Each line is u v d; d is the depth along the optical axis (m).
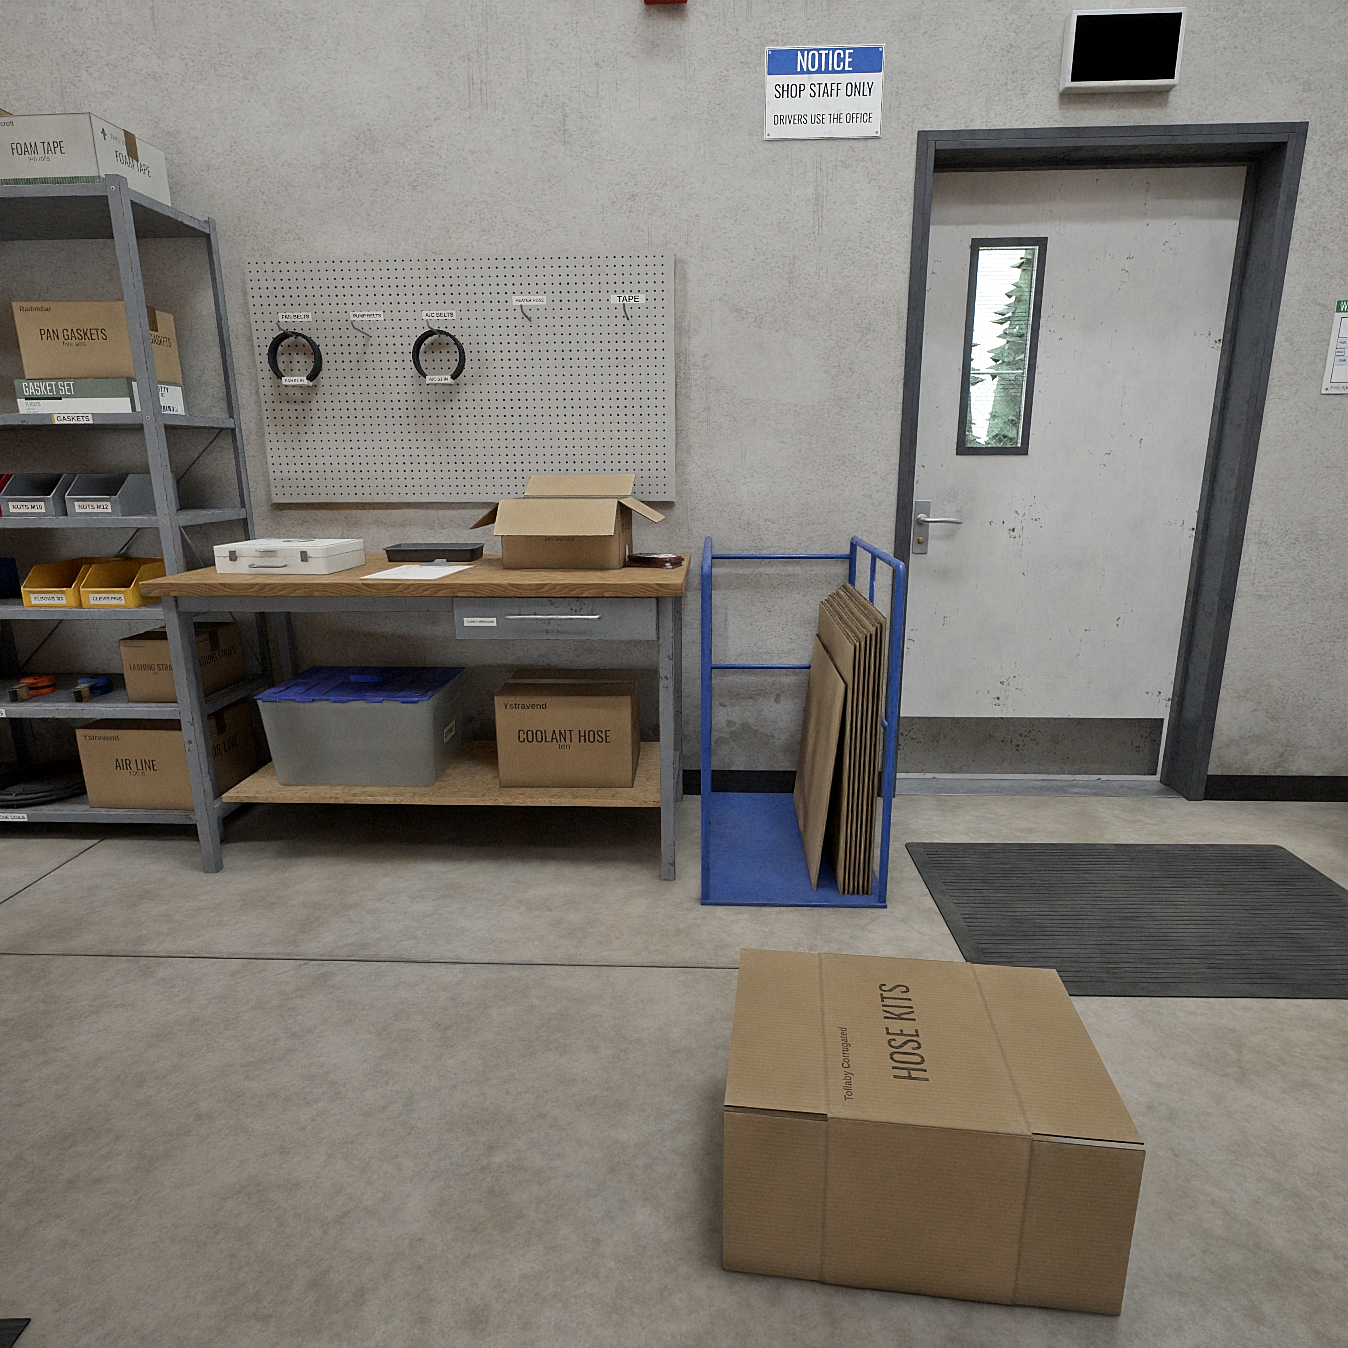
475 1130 1.584
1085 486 2.983
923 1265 1.251
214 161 2.696
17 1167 1.508
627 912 2.339
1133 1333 1.211
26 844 2.777
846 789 2.319
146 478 2.658
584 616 2.277
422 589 2.289
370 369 2.806
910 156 2.607
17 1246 1.356
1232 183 2.733
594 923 2.285
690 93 2.591
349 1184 1.468
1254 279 2.699
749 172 2.638
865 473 2.844
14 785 3.013
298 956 2.142
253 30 2.601
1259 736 3.006
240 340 2.827
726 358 2.774
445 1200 1.435
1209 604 2.937
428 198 2.696
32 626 3.106
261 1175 1.488
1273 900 2.371
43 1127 1.598
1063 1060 1.322
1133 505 2.991
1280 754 3.019
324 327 2.780
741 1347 1.195
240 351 2.836
